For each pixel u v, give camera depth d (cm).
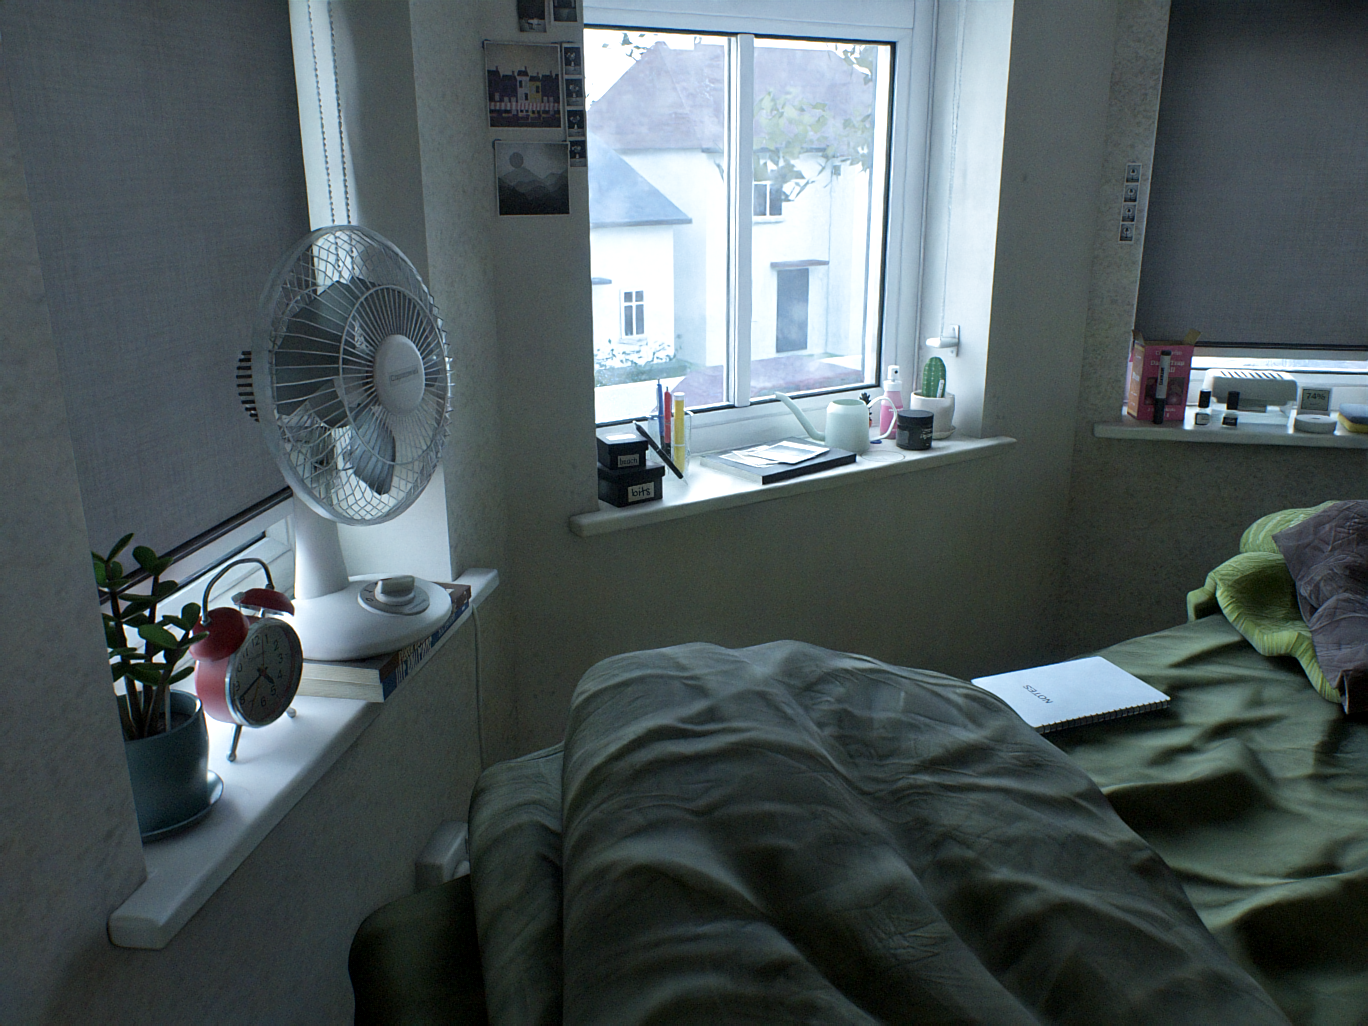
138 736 84.4
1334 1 193.8
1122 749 123.3
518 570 156.1
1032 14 180.5
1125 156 196.7
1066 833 75.9
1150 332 215.6
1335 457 204.5
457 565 136.0
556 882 86.6
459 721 139.2
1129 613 220.6
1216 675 140.0
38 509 67.9
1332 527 149.7
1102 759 121.3
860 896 68.0
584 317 151.6
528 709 162.8
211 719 101.4
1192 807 109.5
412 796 125.9
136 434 94.5
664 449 177.0
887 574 195.2
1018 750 87.3
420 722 127.1
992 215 188.4
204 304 103.1
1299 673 140.1
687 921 64.7
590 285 150.9
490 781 101.7
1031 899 69.1
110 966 76.5
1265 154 202.7
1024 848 73.8
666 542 168.3
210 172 103.1
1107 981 63.4
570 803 80.2
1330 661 126.2
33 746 68.4
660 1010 59.8
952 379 202.5
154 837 82.8
